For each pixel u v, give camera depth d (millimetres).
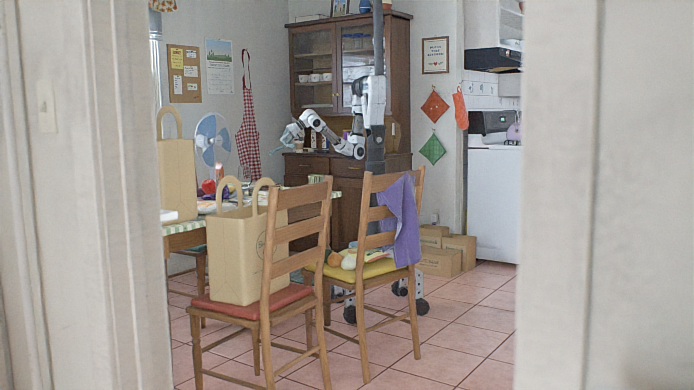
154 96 4006
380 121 3190
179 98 4140
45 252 1306
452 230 4389
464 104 4242
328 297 3104
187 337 3003
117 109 1138
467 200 4387
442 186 4392
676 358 563
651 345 575
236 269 2095
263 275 1974
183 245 2286
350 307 3158
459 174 4374
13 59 1284
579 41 564
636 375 587
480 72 4604
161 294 1258
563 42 573
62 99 1178
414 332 2676
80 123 1117
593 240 597
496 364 2618
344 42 4718
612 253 587
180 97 4147
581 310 596
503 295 3596
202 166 4375
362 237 2375
